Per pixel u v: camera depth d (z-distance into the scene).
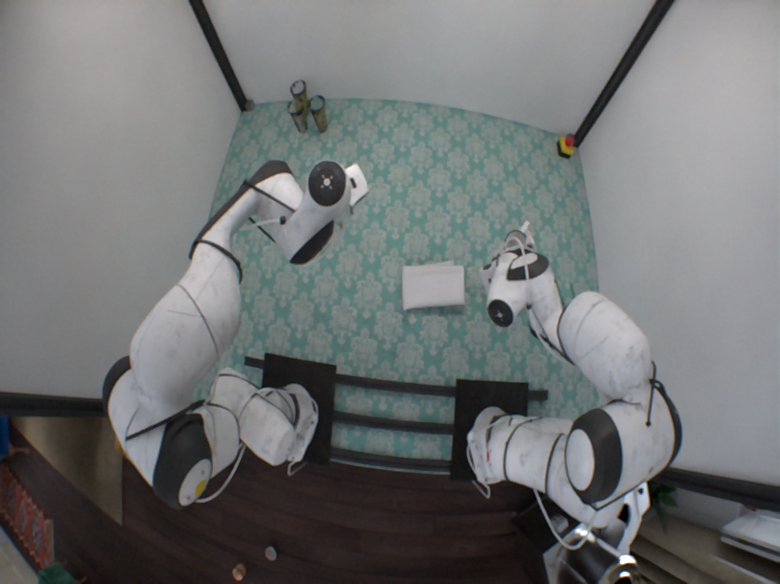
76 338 0.467
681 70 0.517
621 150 0.893
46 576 0.894
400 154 1.192
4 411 0.231
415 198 1.148
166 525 1.420
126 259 0.659
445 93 1.190
